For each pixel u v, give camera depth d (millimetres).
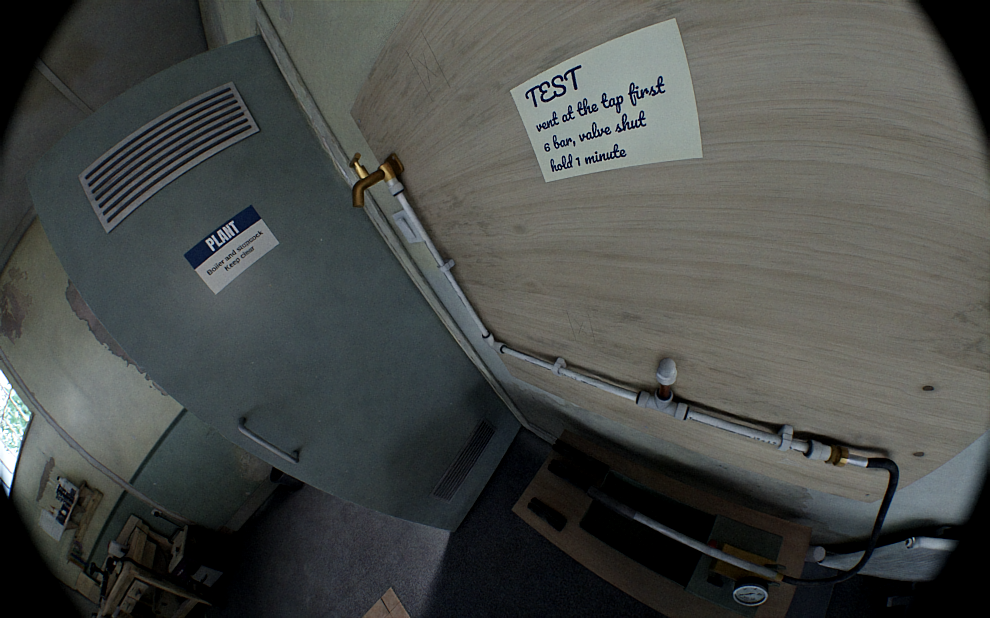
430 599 760
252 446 445
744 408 246
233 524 1299
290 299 530
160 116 219
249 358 457
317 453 576
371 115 333
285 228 505
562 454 708
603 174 201
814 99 60
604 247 255
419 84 242
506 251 371
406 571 900
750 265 157
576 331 395
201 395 364
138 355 254
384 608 741
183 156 290
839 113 52
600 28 116
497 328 595
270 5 247
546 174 238
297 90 418
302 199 526
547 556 798
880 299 75
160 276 294
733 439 294
